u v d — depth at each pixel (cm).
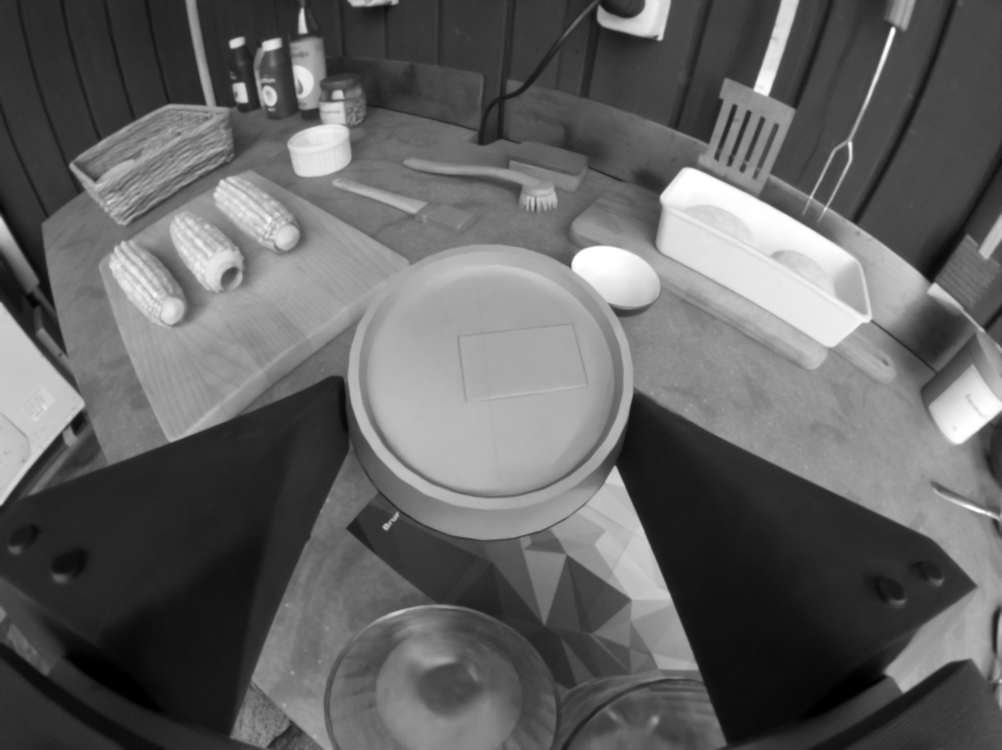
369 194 45.2
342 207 44.6
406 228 42.3
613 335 8.3
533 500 6.9
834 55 26.2
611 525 24.9
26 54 34.9
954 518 24.3
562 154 50.0
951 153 22.8
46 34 36.8
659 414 8.3
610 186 52.0
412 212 43.2
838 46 25.2
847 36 23.7
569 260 40.7
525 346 8.3
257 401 28.3
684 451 6.8
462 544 23.6
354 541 23.1
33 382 62.8
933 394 31.9
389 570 22.3
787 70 31.1
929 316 34.7
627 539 24.3
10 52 29.6
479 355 8.1
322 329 30.6
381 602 21.1
